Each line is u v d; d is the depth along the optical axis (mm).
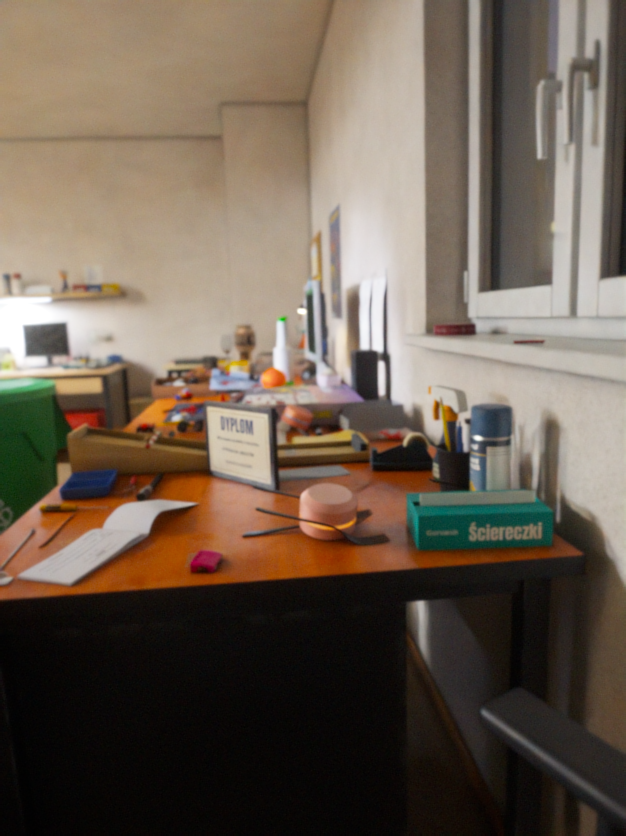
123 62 3317
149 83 3628
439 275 1545
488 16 1358
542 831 1011
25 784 799
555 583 928
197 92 3804
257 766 859
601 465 787
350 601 791
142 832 858
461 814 1240
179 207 4796
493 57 1371
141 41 3076
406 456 1223
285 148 4089
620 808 450
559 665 927
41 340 4683
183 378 2910
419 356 1633
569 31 985
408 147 1632
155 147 4703
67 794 836
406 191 1677
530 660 823
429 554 793
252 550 828
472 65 1408
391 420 1632
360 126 2282
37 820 838
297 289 4253
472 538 805
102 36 3003
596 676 822
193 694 830
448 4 1439
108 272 4820
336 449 1403
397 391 1908
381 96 1914
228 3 2735
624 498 740
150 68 3412
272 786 867
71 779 833
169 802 854
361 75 2212
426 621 1696
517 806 862
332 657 843
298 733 857
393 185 1821
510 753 877
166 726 834
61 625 756
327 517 838
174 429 1781
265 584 733
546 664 827
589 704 843
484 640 1247
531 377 976
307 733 859
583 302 991
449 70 1465
